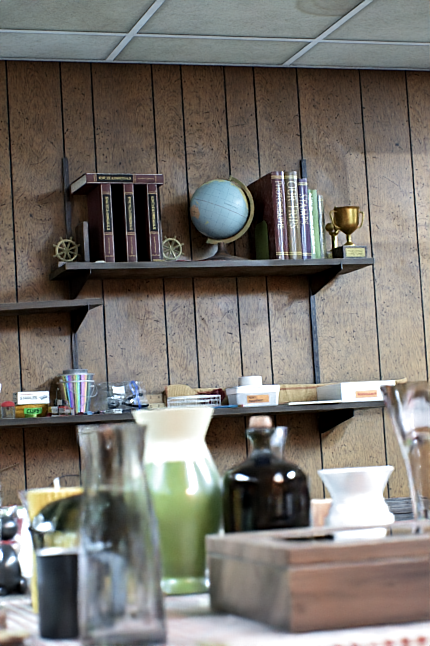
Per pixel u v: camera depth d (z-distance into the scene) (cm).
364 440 493.3
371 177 504.2
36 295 464.8
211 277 483.0
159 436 184.2
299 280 492.3
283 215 465.0
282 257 463.3
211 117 488.8
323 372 491.4
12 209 465.5
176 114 485.2
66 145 472.8
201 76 489.3
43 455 460.1
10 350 460.5
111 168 476.6
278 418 484.9
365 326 497.8
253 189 481.9
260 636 137.4
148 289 476.1
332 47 478.8
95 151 475.8
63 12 424.9
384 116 508.1
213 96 489.8
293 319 490.2
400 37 471.8
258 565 145.6
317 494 486.3
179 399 469.1
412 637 131.3
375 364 497.4
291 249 464.7
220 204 461.9
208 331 480.7
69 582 143.0
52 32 443.2
